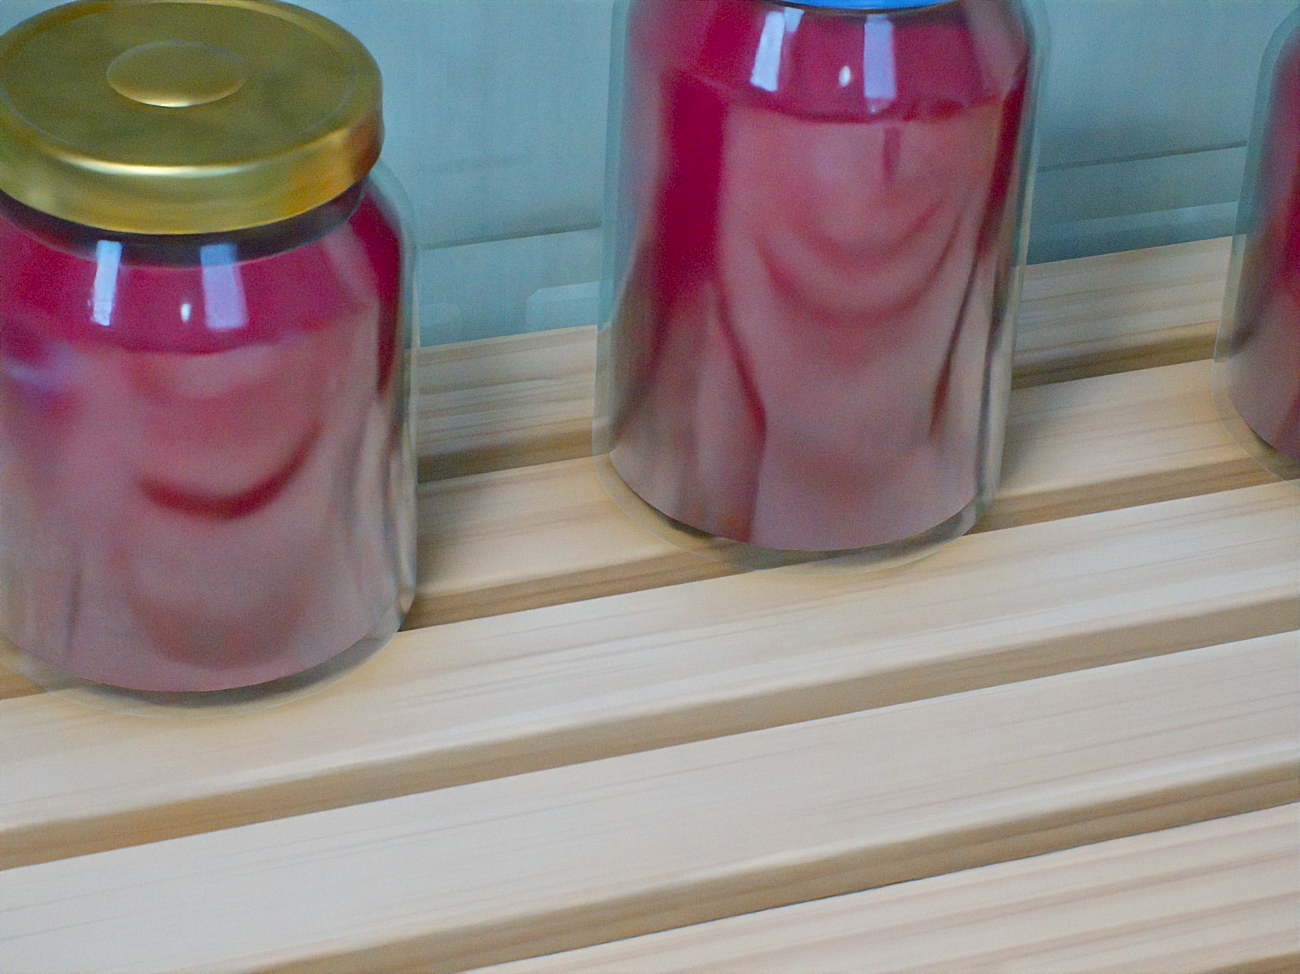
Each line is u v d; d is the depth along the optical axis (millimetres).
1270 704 602
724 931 546
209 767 573
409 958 545
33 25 569
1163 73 774
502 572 624
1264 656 613
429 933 544
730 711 600
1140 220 796
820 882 567
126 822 567
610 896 554
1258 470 672
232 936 539
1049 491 657
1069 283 718
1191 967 545
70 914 542
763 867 562
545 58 720
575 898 552
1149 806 584
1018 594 625
